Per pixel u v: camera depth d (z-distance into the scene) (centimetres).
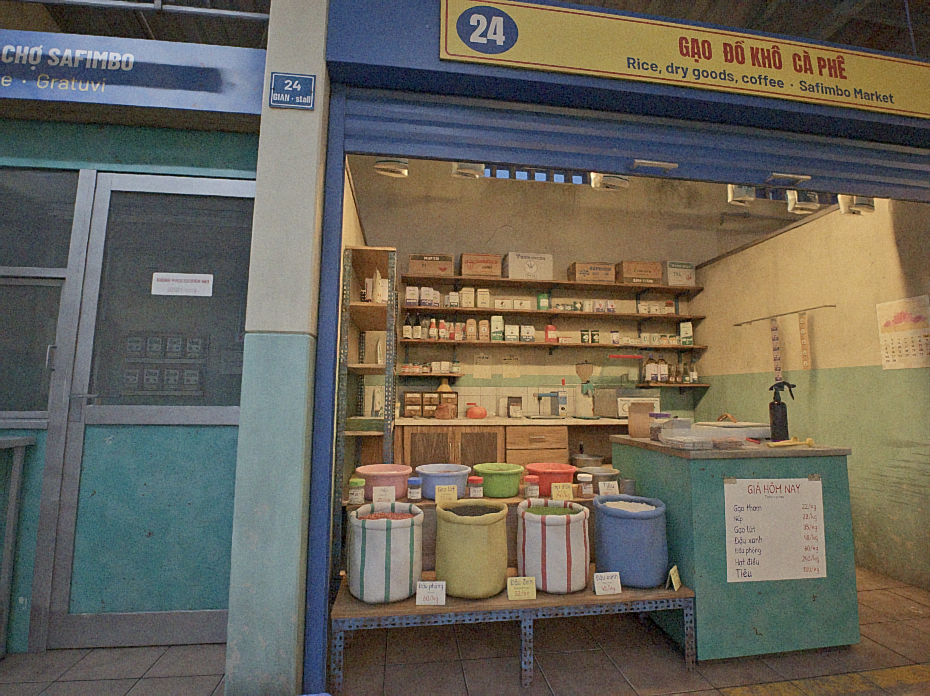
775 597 172.1
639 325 429.2
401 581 158.5
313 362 145.2
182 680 156.7
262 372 135.1
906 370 243.0
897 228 249.0
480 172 213.2
